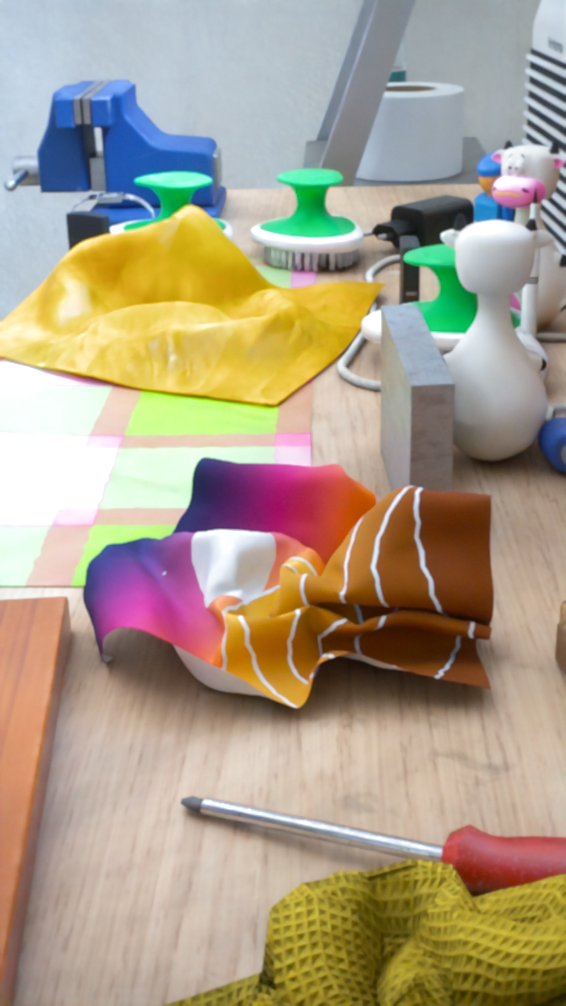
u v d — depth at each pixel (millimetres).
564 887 341
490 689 509
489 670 522
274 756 472
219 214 1306
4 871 392
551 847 387
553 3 990
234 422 783
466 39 2026
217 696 510
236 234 1249
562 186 949
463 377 689
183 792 454
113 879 414
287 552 571
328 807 445
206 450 743
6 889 385
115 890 410
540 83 1017
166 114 2087
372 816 440
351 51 1954
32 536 645
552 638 543
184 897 406
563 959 297
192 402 817
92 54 2053
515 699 502
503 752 471
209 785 458
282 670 521
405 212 1155
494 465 714
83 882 413
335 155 1626
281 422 781
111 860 423
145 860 422
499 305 683
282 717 495
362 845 413
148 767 468
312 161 1836
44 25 2038
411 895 340
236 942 387
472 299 859
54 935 392
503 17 2011
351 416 789
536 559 610
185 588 568
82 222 1075
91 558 621
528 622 556
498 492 681
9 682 489
